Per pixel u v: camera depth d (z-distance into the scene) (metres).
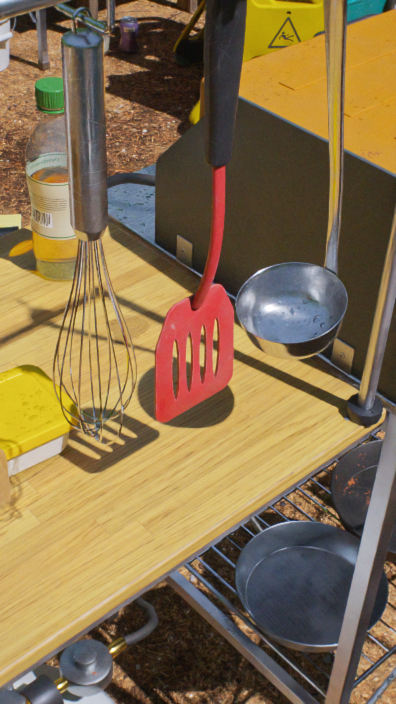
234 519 0.780
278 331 0.776
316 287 0.777
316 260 0.882
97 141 0.503
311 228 0.869
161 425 0.849
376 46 1.151
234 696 1.559
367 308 0.858
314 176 0.839
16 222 1.906
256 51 2.824
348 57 1.124
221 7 0.526
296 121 1.001
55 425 0.781
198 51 3.365
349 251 0.845
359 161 0.793
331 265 0.755
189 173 0.969
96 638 1.631
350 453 1.529
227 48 0.542
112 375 0.897
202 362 0.915
